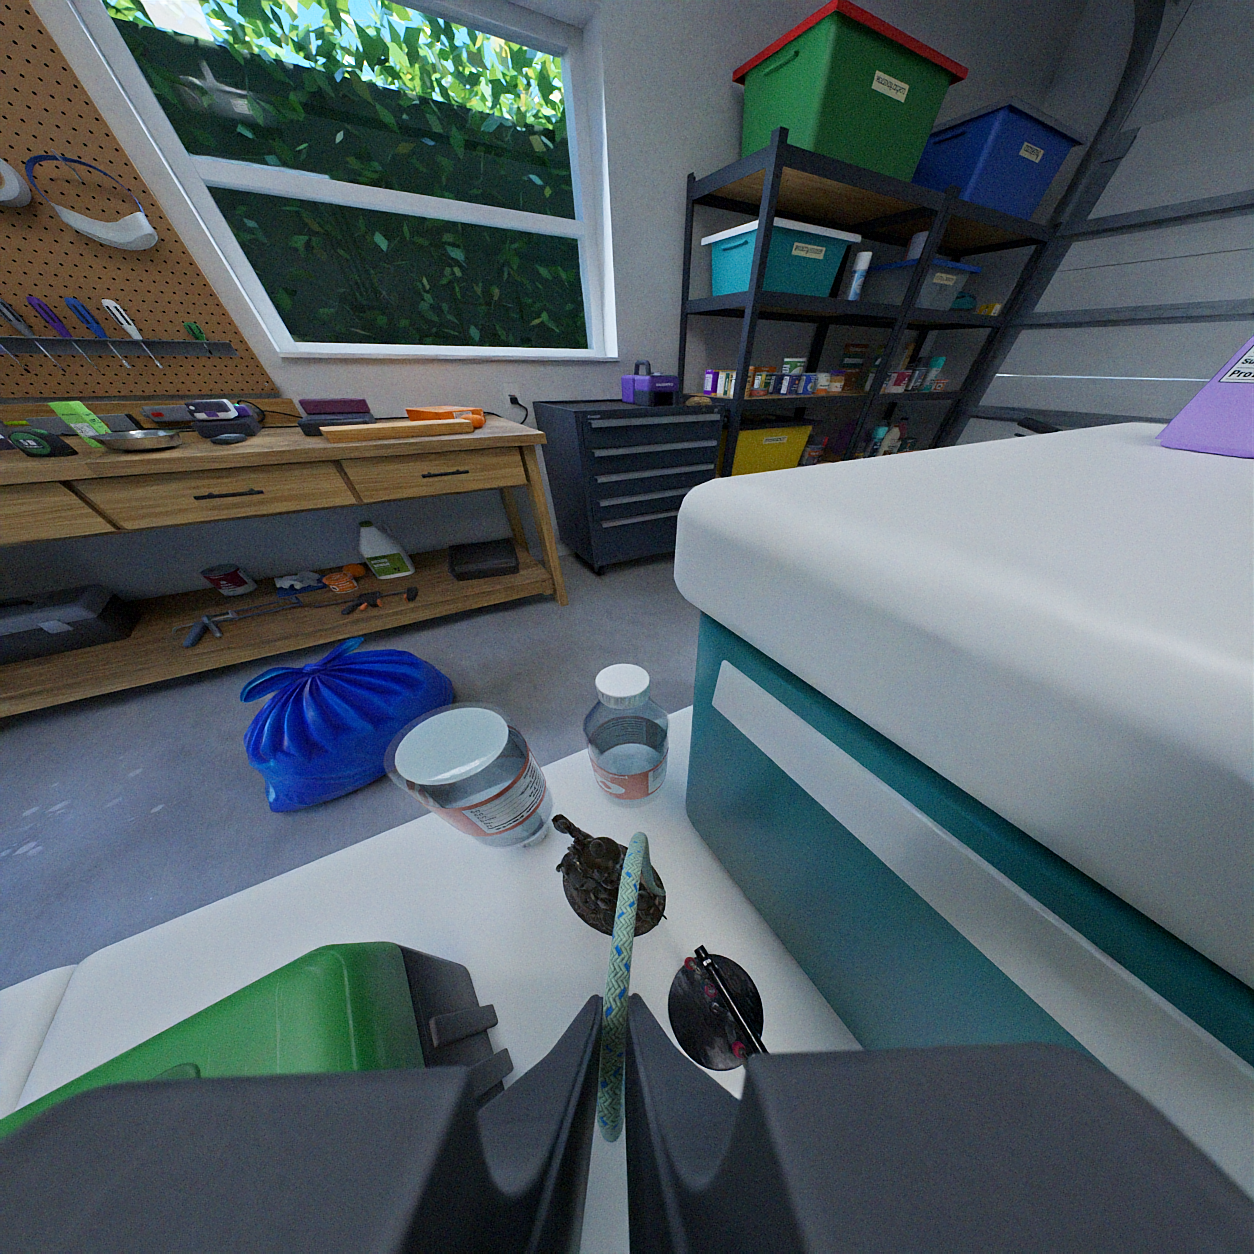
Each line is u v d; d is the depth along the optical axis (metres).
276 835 0.942
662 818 0.349
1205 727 0.050
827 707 0.115
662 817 0.350
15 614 1.133
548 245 2.135
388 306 2.005
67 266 0.981
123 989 0.251
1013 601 0.066
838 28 1.075
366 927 0.280
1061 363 2.131
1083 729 0.060
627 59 1.193
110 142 0.905
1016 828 0.085
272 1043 0.129
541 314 2.322
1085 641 0.059
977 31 1.560
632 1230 0.058
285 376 1.301
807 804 0.147
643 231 1.488
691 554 0.131
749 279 1.487
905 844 0.107
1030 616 0.063
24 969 0.732
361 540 1.538
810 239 1.426
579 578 2.071
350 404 1.248
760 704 0.138
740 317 1.858
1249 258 1.597
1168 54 1.583
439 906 0.291
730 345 1.948
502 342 2.324
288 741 0.820
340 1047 0.131
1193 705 0.051
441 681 1.156
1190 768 0.052
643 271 1.573
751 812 0.200
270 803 0.911
